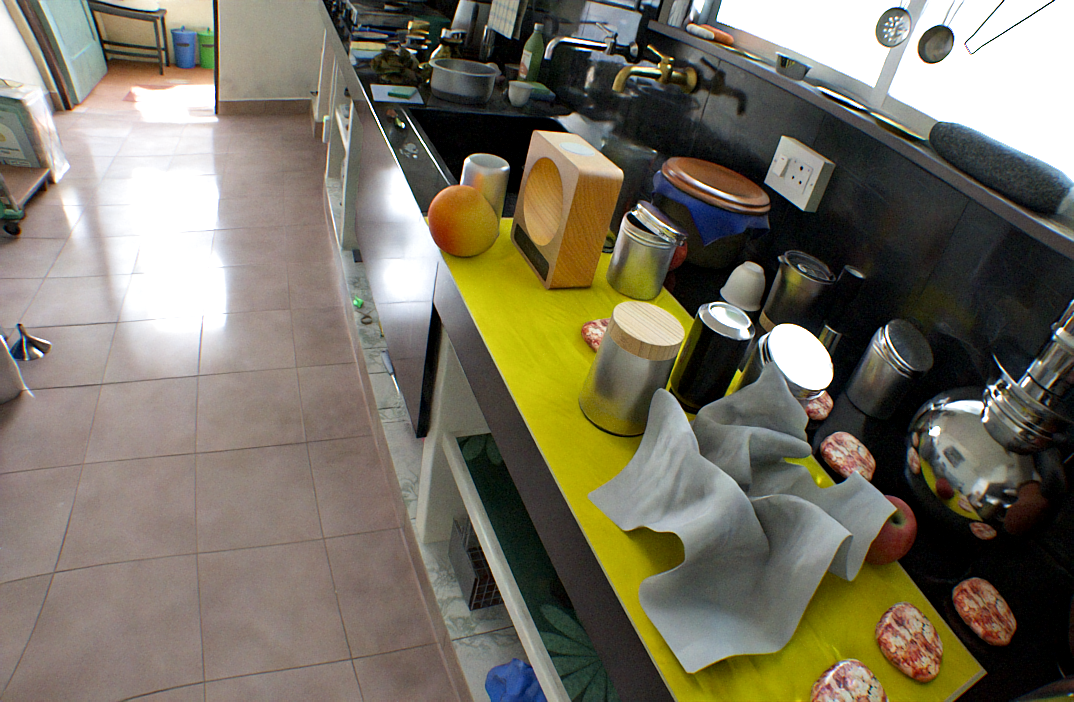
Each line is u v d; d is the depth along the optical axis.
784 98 0.980
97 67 3.283
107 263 1.840
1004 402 0.532
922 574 0.556
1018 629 0.518
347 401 1.650
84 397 1.367
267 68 3.189
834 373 0.839
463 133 1.470
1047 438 0.504
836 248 0.927
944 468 0.552
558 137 0.796
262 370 1.654
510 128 1.514
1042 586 0.577
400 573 1.276
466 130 1.468
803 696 0.421
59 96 2.777
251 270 2.022
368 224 1.381
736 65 1.060
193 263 1.970
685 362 0.655
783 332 0.629
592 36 1.525
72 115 2.793
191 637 1.001
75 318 1.585
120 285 1.766
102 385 1.418
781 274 0.840
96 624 0.959
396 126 1.229
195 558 1.138
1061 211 0.635
